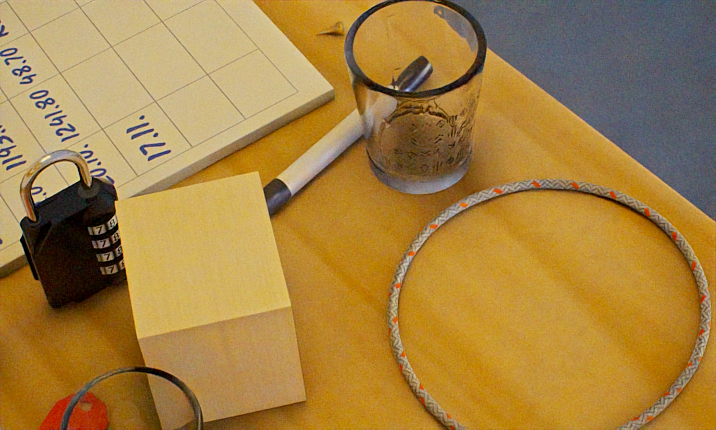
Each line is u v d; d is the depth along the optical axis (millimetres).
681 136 1826
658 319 594
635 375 579
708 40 1922
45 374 595
